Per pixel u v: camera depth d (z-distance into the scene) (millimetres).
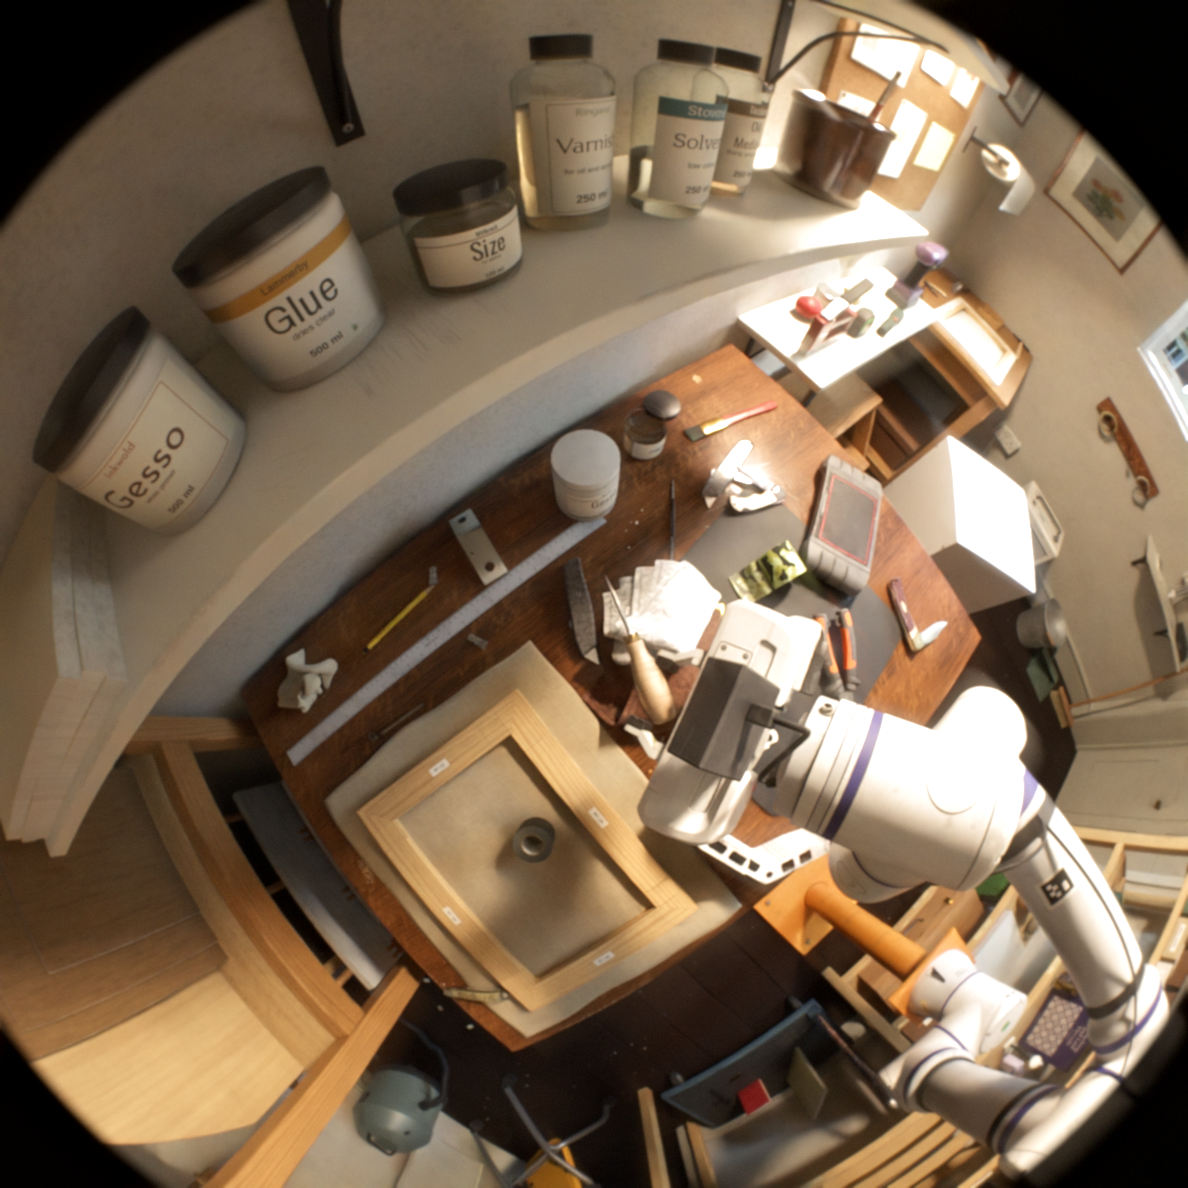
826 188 226
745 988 1207
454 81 117
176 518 156
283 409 184
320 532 489
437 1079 1095
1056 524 1056
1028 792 231
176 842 376
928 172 342
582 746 556
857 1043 968
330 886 724
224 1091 161
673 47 75
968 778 179
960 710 317
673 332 608
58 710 108
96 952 152
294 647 582
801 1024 1028
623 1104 1073
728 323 671
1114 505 775
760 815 535
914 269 591
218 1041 229
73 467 85
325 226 113
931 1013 474
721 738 231
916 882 214
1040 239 408
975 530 833
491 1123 1030
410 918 505
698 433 639
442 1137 870
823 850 467
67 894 163
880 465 1402
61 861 182
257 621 520
